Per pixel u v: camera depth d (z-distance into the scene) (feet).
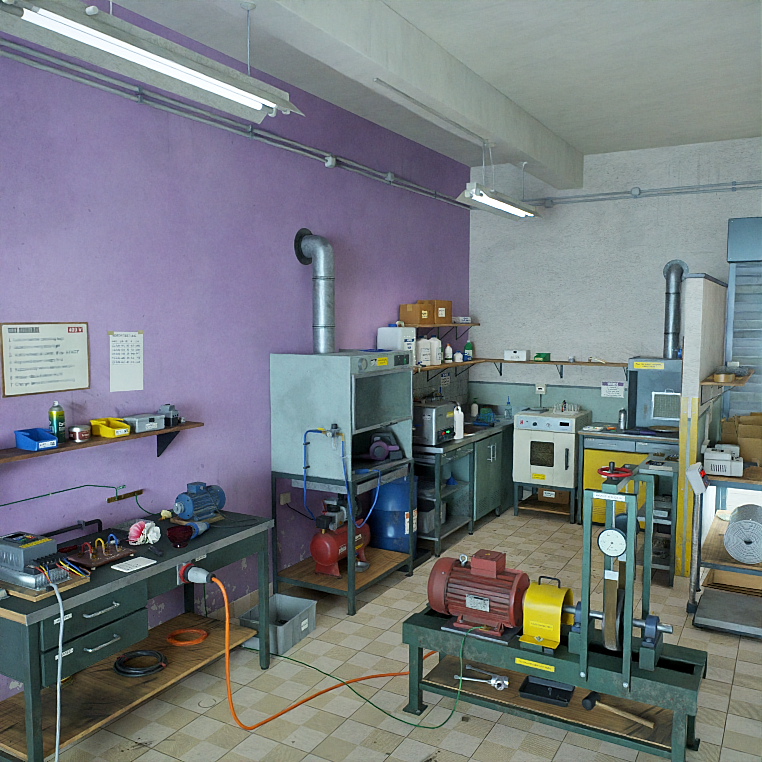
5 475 10.254
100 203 11.429
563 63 14.184
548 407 23.447
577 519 21.249
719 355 19.684
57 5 6.678
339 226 17.394
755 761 9.950
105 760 9.946
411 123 18.622
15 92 10.115
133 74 8.163
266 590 12.401
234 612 14.666
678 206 21.075
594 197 22.211
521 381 23.820
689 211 20.942
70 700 10.202
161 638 12.167
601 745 10.315
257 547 12.143
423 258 21.374
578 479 21.139
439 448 18.009
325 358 14.570
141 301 12.238
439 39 12.966
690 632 14.011
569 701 10.412
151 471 12.608
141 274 12.211
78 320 11.179
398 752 10.141
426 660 12.852
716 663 12.760
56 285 10.818
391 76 11.978
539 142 18.484
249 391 14.789
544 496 22.758
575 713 10.265
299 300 16.132
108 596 9.423
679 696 9.237
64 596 8.938
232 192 14.068
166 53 7.776
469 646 10.638
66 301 10.979
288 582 15.499
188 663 11.294
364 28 10.977
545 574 17.145
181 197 12.916
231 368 14.281
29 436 10.428
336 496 17.843
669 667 10.376
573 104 16.926
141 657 11.489
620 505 20.627
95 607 9.252
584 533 9.584
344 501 15.545
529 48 13.393
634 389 21.343
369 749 10.210
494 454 21.329
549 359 23.096
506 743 10.359
